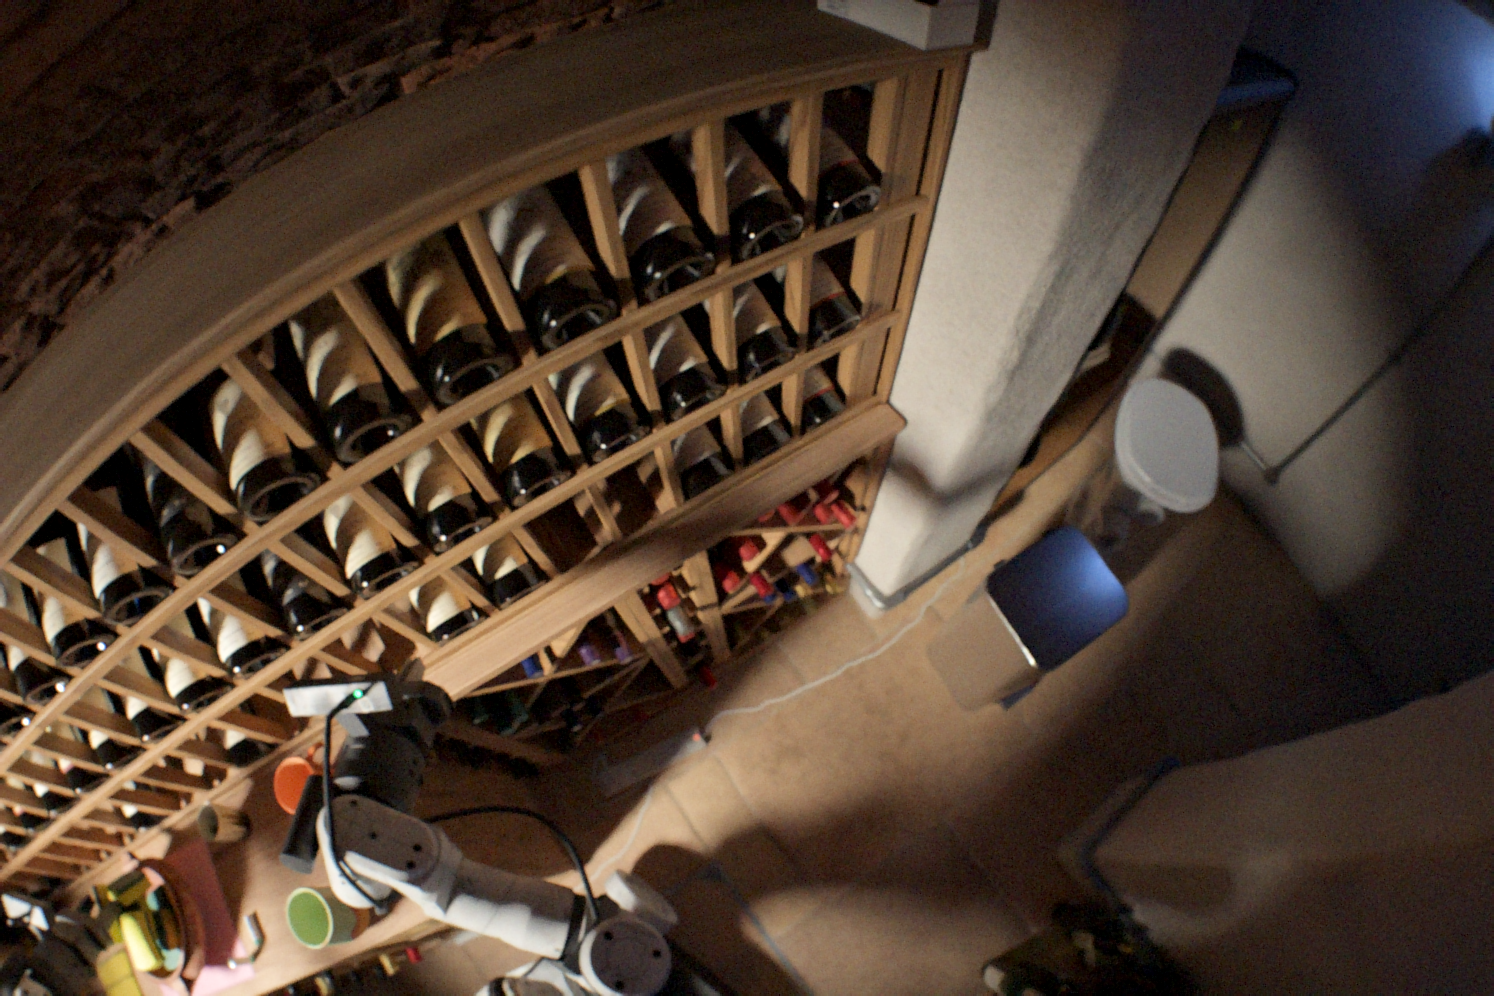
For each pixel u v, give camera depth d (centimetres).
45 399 26.1
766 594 121.6
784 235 58.4
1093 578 120.9
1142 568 177.2
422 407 47.7
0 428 25.2
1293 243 126.3
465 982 119.5
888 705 159.3
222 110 29.1
